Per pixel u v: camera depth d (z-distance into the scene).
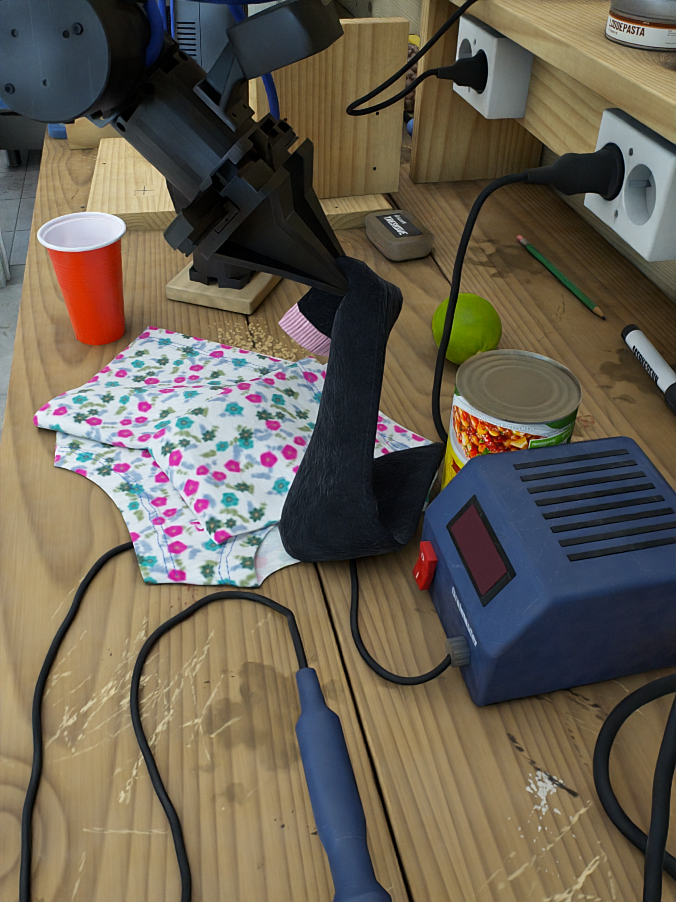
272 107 0.549
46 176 0.988
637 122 0.548
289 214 0.441
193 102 0.417
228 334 0.717
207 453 0.553
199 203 0.416
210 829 0.381
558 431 0.473
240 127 0.428
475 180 1.007
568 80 0.684
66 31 0.349
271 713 0.430
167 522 0.530
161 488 0.559
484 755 0.414
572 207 0.956
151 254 0.832
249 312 0.738
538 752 0.415
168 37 0.421
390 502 0.520
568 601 0.385
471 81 0.760
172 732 0.419
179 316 0.739
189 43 0.619
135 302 0.756
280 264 0.468
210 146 0.422
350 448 0.485
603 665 0.430
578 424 0.629
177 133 0.419
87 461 0.578
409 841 0.379
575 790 0.400
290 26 0.376
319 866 0.369
